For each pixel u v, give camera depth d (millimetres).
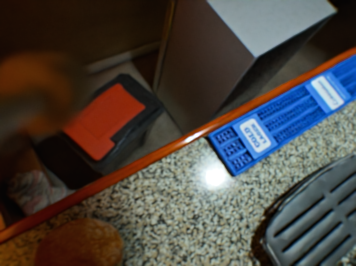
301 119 473
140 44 1635
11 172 806
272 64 1053
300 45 1083
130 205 364
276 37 833
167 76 1352
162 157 396
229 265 362
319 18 913
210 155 417
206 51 969
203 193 392
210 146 423
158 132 1554
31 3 1014
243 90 1144
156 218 364
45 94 60
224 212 388
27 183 721
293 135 454
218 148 413
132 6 1315
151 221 362
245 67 843
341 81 527
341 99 508
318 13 923
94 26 1295
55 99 61
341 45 2193
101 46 1454
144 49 1683
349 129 498
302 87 505
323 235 376
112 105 1015
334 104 499
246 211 395
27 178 730
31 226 326
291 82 506
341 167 421
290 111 476
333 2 2392
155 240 354
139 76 1670
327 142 475
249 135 434
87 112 975
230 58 880
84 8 1168
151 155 393
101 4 1200
